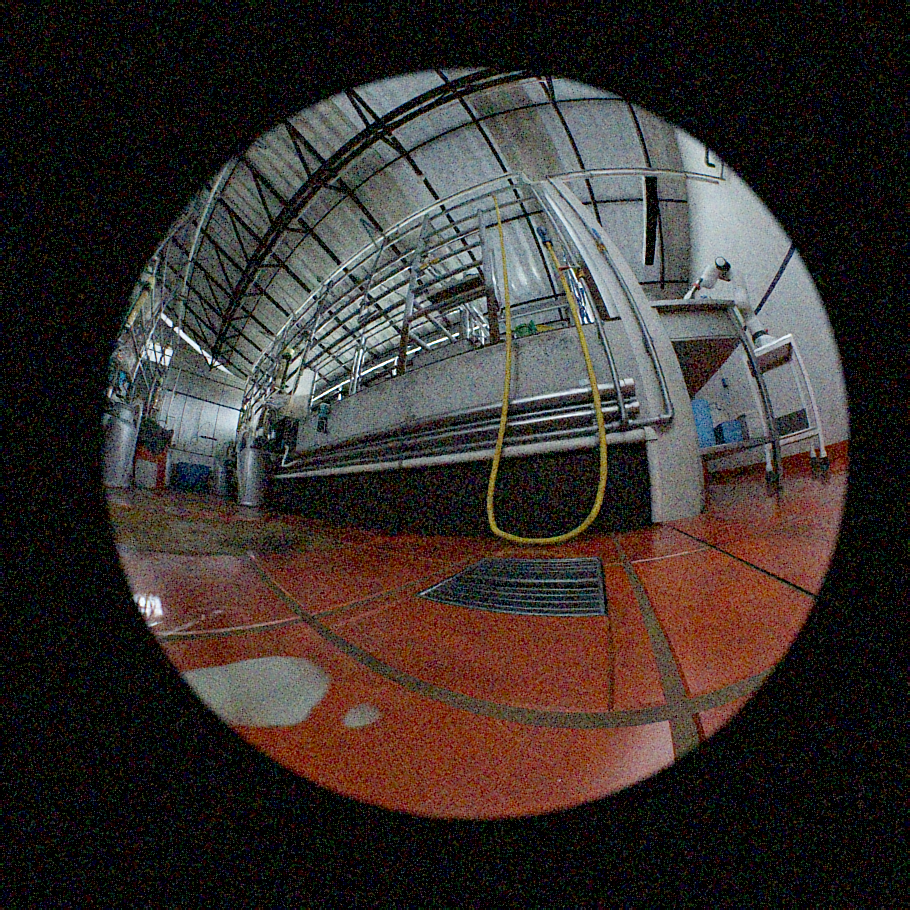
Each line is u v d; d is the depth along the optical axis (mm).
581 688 93
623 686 81
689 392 1206
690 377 1004
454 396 1003
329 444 1267
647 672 84
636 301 718
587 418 718
